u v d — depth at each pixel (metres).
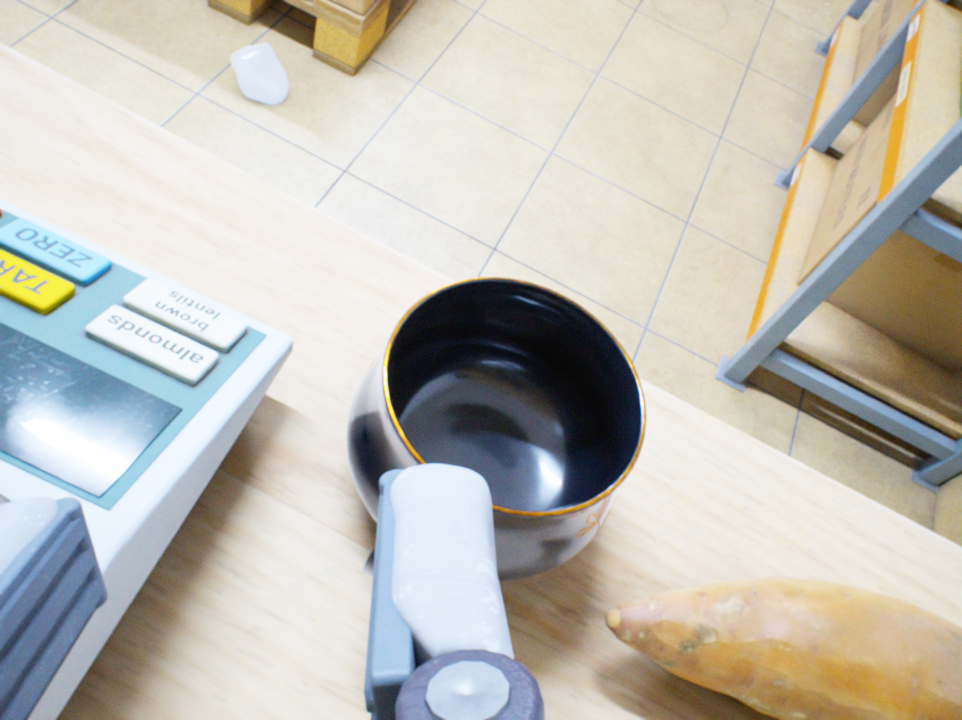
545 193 1.731
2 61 0.374
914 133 1.276
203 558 0.281
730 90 2.099
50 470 0.220
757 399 1.577
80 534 0.101
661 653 0.274
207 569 0.279
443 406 0.329
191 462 0.242
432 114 1.773
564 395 0.331
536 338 0.319
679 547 0.329
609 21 2.127
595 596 0.309
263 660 0.269
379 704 0.071
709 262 1.744
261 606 0.277
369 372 0.294
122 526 0.216
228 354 0.280
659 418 0.360
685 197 1.836
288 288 0.348
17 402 0.233
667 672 0.301
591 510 0.269
